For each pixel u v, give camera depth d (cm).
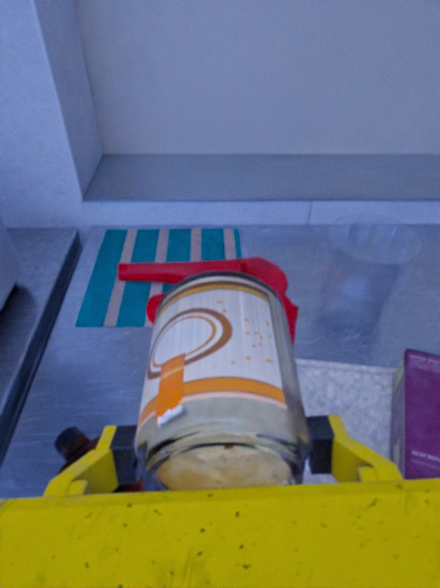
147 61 83.0
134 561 10.7
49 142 71.0
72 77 73.0
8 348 57.4
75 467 15.2
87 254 74.8
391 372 55.6
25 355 57.1
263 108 89.6
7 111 67.4
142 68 83.9
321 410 51.3
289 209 80.9
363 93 87.9
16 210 79.9
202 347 16.1
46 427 49.8
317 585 9.8
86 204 79.3
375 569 10.1
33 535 11.6
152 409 15.2
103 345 59.2
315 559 10.4
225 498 12.4
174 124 91.6
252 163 90.3
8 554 11.1
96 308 64.6
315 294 67.4
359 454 14.9
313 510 11.8
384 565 10.2
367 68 84.6
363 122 92.0
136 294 67.0
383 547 10.6
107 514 12.1
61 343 59.5
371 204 80.5
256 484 16.4
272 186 82.8
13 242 75.6
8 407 52.2
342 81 86.2
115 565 10.6
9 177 75.3
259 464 15.5
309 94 87.8
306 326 62.2
